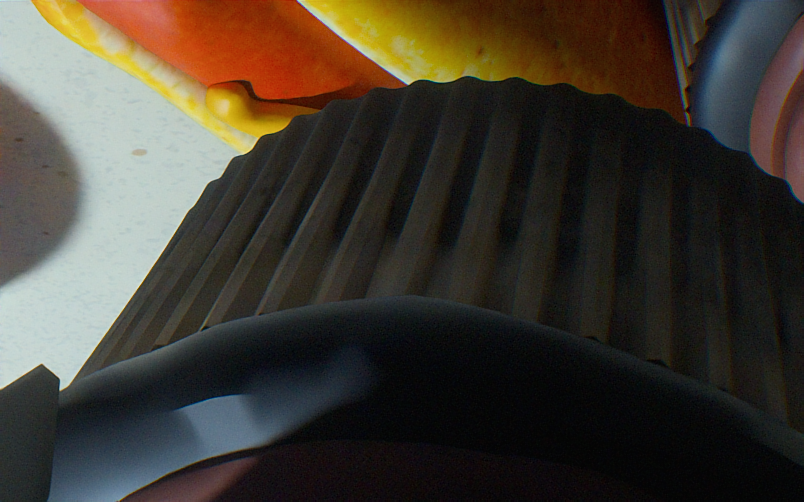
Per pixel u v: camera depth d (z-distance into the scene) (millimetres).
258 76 246
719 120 246
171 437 111
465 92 132
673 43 259
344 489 106
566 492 103
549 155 124
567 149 126
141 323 124
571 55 258
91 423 115
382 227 120
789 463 101
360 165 129
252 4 239
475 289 111
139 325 124
